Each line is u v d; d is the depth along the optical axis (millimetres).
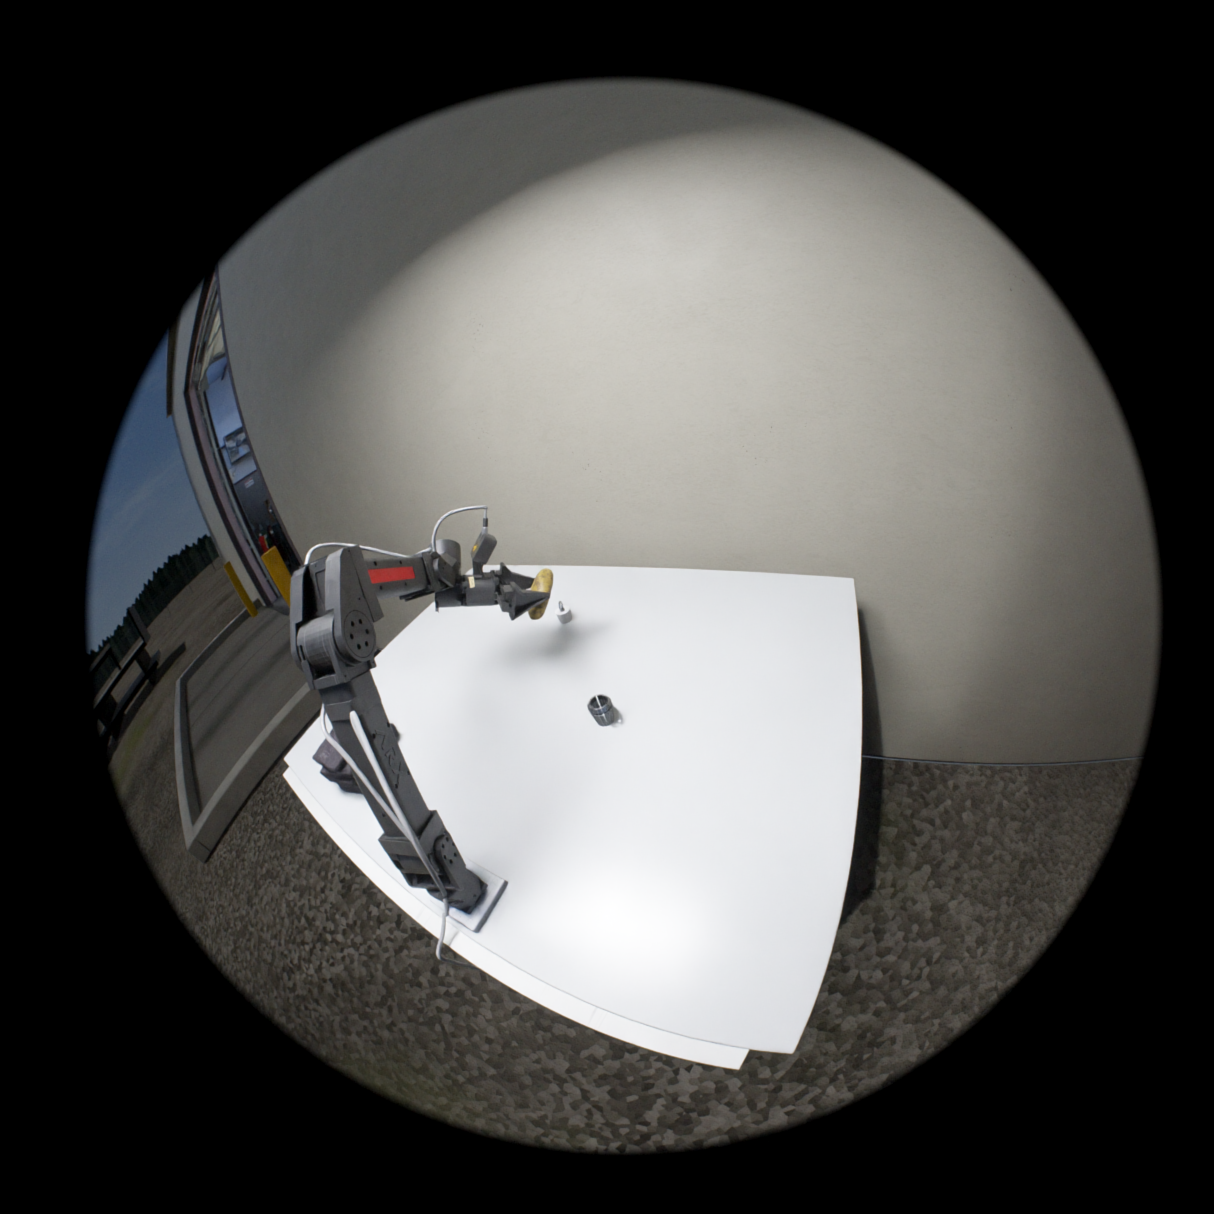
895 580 819
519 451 1050
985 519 612
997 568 652
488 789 571
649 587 944
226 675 3065
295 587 321
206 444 3011
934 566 745
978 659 805
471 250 670
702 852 430
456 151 415
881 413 616
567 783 558
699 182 425
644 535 1065
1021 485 514
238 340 1181
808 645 673
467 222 607
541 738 640
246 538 4217
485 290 748
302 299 887
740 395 730
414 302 819
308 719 2082
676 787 516
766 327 611
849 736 504
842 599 750
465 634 958
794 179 347
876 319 497
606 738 614
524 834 496
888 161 207
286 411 1393
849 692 566
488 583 648
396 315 865
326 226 613
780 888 364
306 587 346
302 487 1754
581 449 972
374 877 448
